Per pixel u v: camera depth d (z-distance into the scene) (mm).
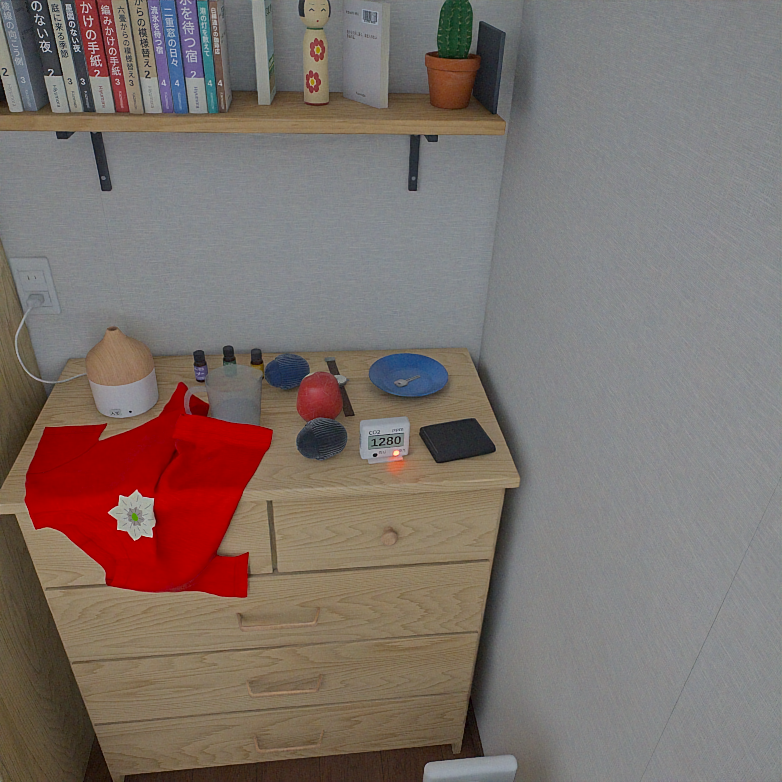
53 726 1442
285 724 1507
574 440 1008
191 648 1327
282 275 1389
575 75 958
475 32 1182
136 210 1283
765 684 594
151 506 1086
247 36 1145
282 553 1212
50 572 1173
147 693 1389
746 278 601
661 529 763
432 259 1408
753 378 596
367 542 1222
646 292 779
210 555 1158
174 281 1370
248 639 1332
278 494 1120
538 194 1125
